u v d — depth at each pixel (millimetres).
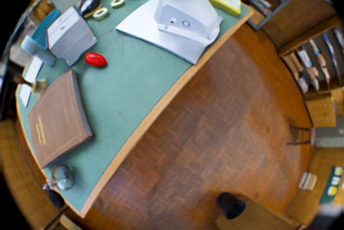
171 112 1049
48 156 170
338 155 699
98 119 248
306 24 657
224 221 913
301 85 1460
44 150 167
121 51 272
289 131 1365
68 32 144
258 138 1209
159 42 279
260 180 1181
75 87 222
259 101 1256
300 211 945
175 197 981
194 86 1110
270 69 1376
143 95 275
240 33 1332
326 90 909
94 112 247
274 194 1234
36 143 158
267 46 1444
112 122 255
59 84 198
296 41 1031
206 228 995
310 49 929
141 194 925
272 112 1295
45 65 206
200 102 1106
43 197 467
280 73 1433
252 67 1290
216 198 1053
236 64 1238
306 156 1517
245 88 1227
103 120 251
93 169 232
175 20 252
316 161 1392
